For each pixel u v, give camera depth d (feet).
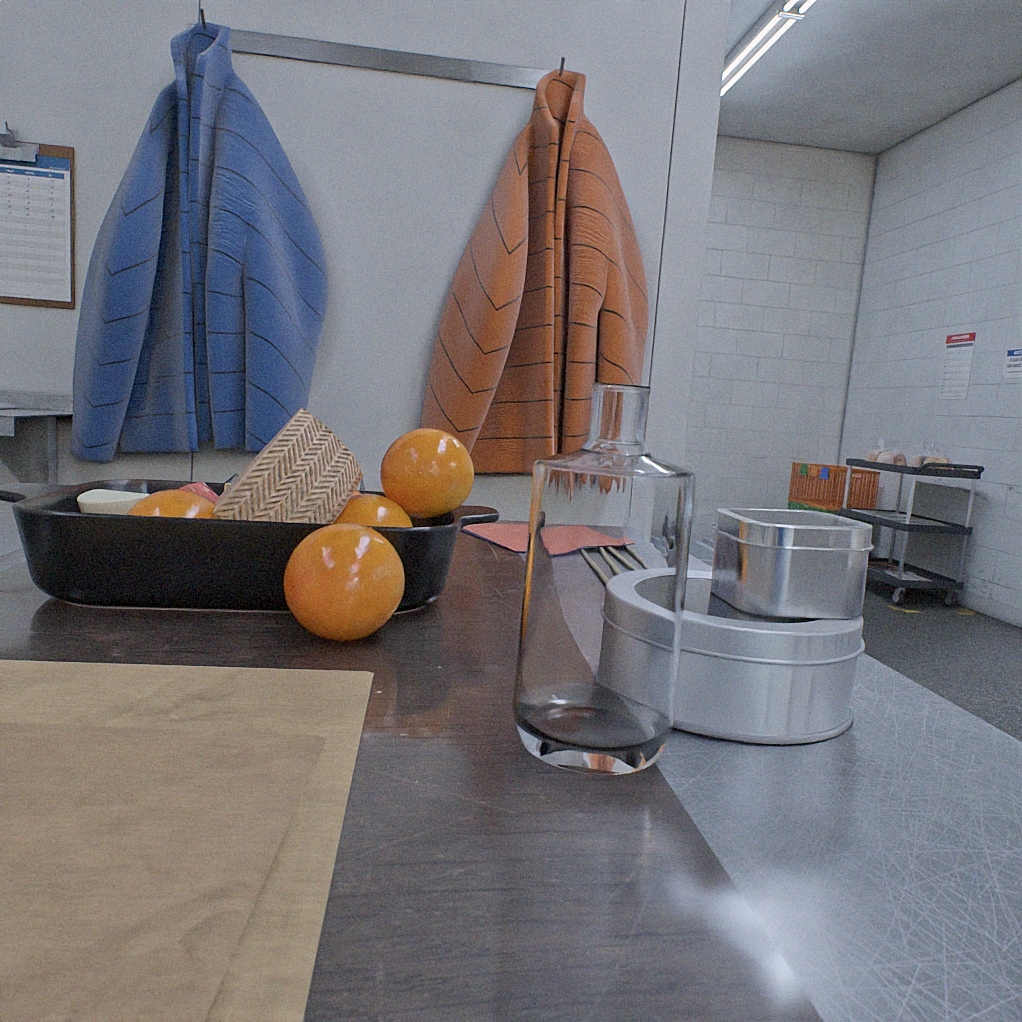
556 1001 0.700
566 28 5.303
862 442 20.235
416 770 1.119
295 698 1.340
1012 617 14.868
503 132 5.349
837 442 21.269
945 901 0.900
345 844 0.921
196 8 5.012
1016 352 15.148
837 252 20.509
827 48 14.822
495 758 1.176
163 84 5.051
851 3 13.211
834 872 0.943
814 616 1.396
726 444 20.891
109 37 4.975
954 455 16.745
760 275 20.345
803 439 21.137
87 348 4.722
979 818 1.105
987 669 11.802
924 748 1.341
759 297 20.426
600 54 5.354
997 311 15.722
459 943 0.766
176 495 1.861
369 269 5.371
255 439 4.831
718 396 20.674
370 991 0.696
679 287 5.651
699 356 20.456
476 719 1.317
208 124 4.793
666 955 0.771
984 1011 0.731
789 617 1.391
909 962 0.791
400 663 1.569
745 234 20.143
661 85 5.433
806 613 1.393
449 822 0.986
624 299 5.059
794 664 1.287
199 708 1.270
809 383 20.930
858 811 1.100
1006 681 11.272
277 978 0.696
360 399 5.489
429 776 1.104
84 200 5.092
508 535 3.207
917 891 0.916
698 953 0.777
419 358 5.498
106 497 2.063
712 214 19.966
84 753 1.080
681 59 5.425
